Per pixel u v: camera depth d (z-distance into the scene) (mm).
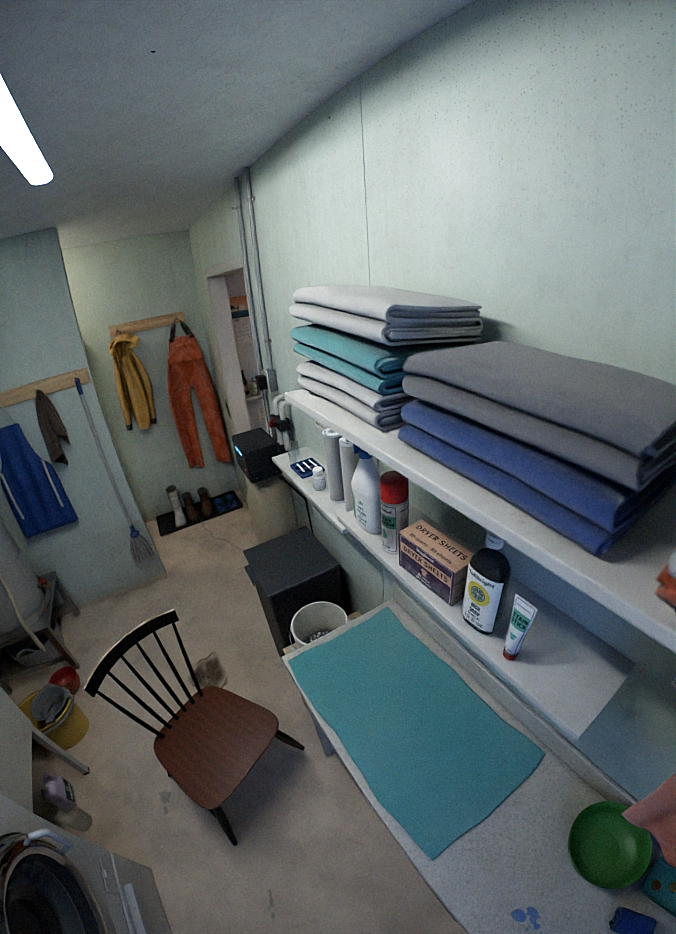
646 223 383
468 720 933
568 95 381
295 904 1010
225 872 1101
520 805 717
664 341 421
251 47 514
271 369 1746
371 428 623
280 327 1533
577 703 537
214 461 3554
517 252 562
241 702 1431
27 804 839
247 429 3068
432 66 525
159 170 1150
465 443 442
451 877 594
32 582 1833
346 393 687
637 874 488
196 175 1311
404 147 665
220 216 1828
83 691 1813
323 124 848
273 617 1608
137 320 2685
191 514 3341
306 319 699
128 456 3059
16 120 480
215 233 1995
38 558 2099
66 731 1463
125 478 2294
